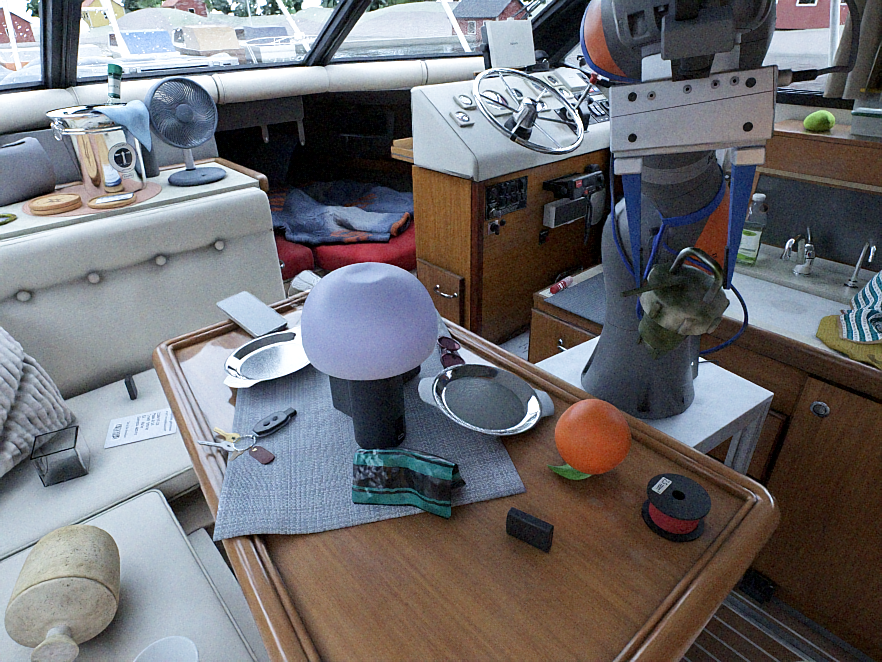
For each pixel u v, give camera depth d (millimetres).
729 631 1496
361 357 657
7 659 797
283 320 1136
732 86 359
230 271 1564
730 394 1186
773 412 1361
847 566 1342
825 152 1544
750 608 1550
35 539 1001
